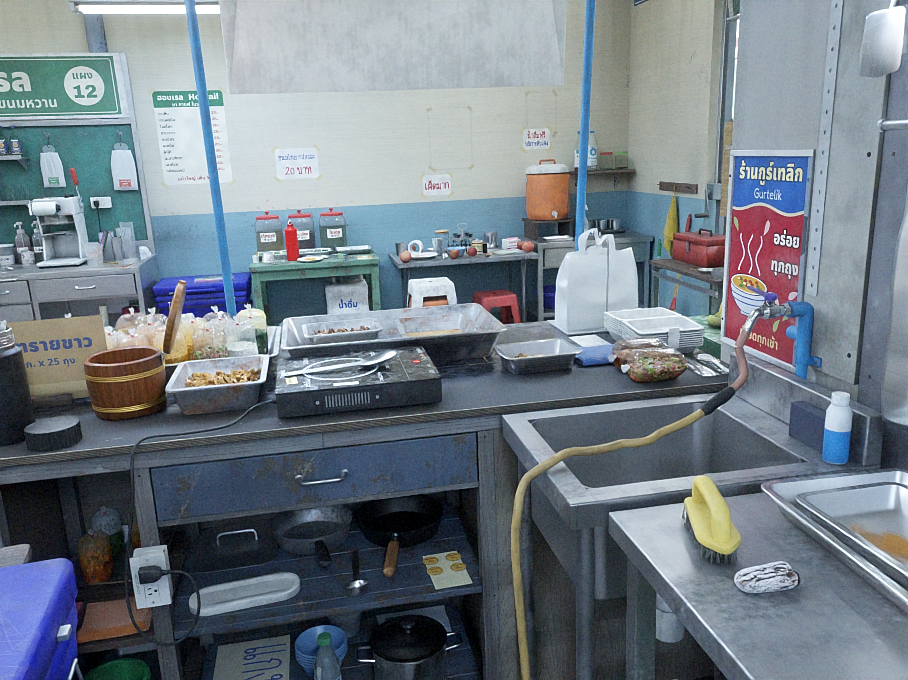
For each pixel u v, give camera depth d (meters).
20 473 1.570
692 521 1.159
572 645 1.941
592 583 1.353
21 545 1.324
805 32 1.565
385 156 5.601
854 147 1.438
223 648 2.206
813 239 1.570
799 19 1.580
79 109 5.017
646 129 5.602
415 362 1.848
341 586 1.867
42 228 4.915
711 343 2.310
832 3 1.462
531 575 1.752
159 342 2.131
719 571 1.087
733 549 1.087
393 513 2.218
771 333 1.758
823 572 1.076
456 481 1.761
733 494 1.330
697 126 4.890
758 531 1.191
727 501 1.292
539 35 2.209
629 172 5.953
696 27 4.806
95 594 1.861
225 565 1.980
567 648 1.940
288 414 1.675
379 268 5.792
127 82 5.023
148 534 1.652
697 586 1.053
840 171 1.480
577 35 5.657
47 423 1.610
